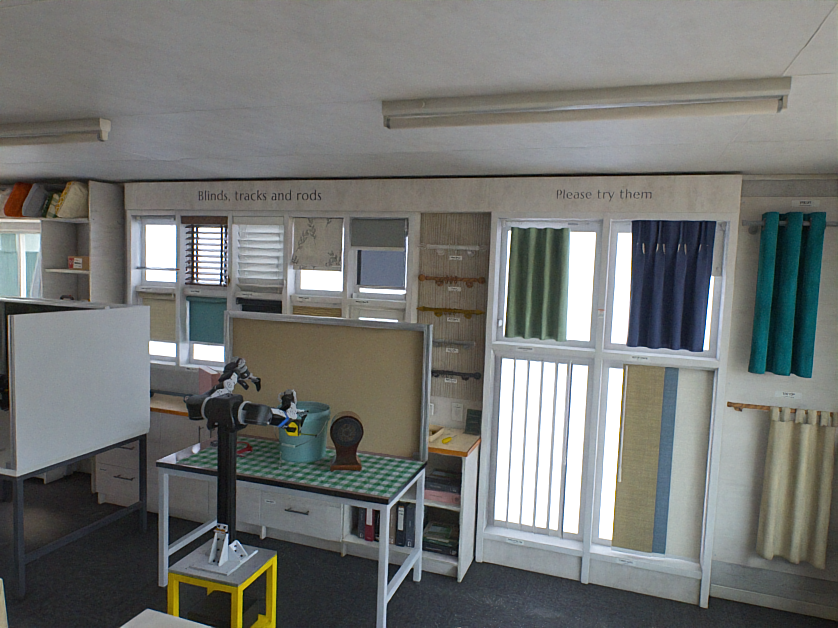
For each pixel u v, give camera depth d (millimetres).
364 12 1336
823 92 1787
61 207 4445
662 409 3429
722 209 3200
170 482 4194
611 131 2385
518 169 3386
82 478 4948
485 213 3765
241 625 2605
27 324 3125
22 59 1754
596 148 2726
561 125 2316
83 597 3244
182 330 4508
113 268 4693
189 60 1708
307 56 1638
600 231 3532
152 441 4223
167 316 4618
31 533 3955
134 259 4617
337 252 4062
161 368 4561
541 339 3564
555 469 3722
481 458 3742
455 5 1283
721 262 3266
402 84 1862
